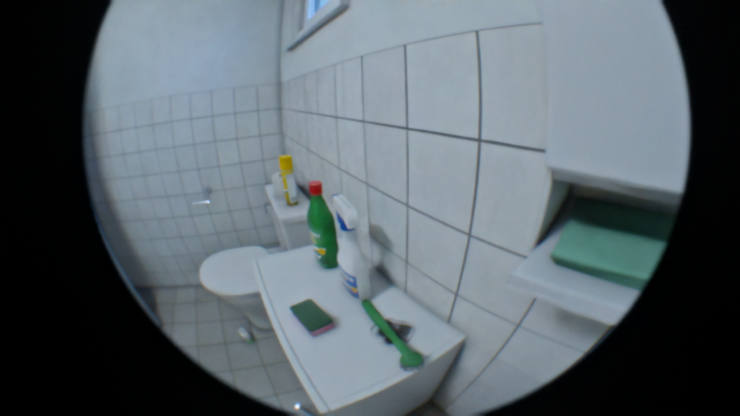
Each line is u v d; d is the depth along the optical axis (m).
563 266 0.100
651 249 0.057
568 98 0.102
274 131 1.348
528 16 0.221
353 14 0.548
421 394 0.333
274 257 0.613
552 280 0.093
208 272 0.747
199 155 1.067
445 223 0.376
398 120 0.446
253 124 1.265
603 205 0.134
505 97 0.268
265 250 1.071
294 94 1.046
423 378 0.280
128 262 0.619
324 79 0.722
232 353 0.556
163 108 0.890
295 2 1.038
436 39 0.347
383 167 0.506
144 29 0.704
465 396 0.293
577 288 0.077
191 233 1.013
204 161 1.089
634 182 0.066
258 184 1.312
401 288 0.505
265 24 1.219
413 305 0.447
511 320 0.246
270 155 1.345
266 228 1.347
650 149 0.057
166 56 0.856
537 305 0.213
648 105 0.058
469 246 0.330
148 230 0.792
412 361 0.251
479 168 0.311
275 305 0.407
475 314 0.312
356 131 0.584
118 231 0.613
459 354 0.335
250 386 0.391
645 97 0.059
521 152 0.256
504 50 0.258
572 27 0.090
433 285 0.405
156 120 0.864
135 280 0.622
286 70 1.177
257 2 1.156
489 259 0.297
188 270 0.957
